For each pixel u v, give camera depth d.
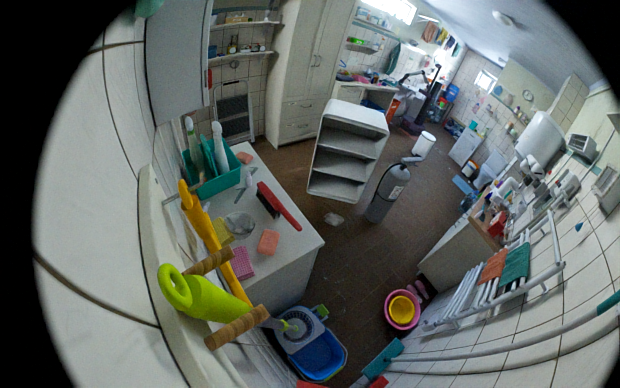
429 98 2.860
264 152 2.162
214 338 0.108
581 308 0.184
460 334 0.751
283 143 2.282
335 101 1.423
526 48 0.804
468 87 3.689
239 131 1.933
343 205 1.984
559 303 0.296
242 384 0.114
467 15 1.090
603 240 0.178
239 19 0.802
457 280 1.386
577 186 0.440
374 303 1.500
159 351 0.062
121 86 0.063
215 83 1.360
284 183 1.958
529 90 1.630
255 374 0.232
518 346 0.313
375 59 2.295
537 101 1.615
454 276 1.398
